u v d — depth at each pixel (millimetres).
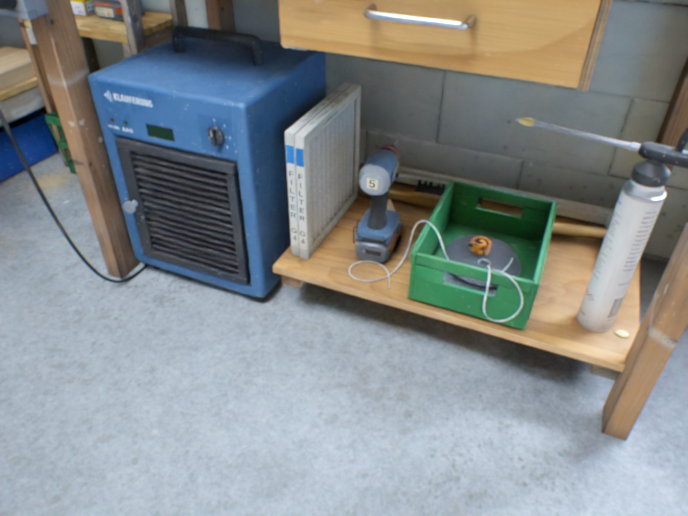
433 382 1147
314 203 1209
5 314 1297
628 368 970
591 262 1239
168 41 1302
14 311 1305
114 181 1290
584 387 1140
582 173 1430
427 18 735
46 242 1521
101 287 1375
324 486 965
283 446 1026
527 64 751
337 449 1022
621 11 1203
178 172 1177
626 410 999
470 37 760
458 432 1053
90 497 946
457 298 1080
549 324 1083
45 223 1593
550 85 1344
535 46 735
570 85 744
